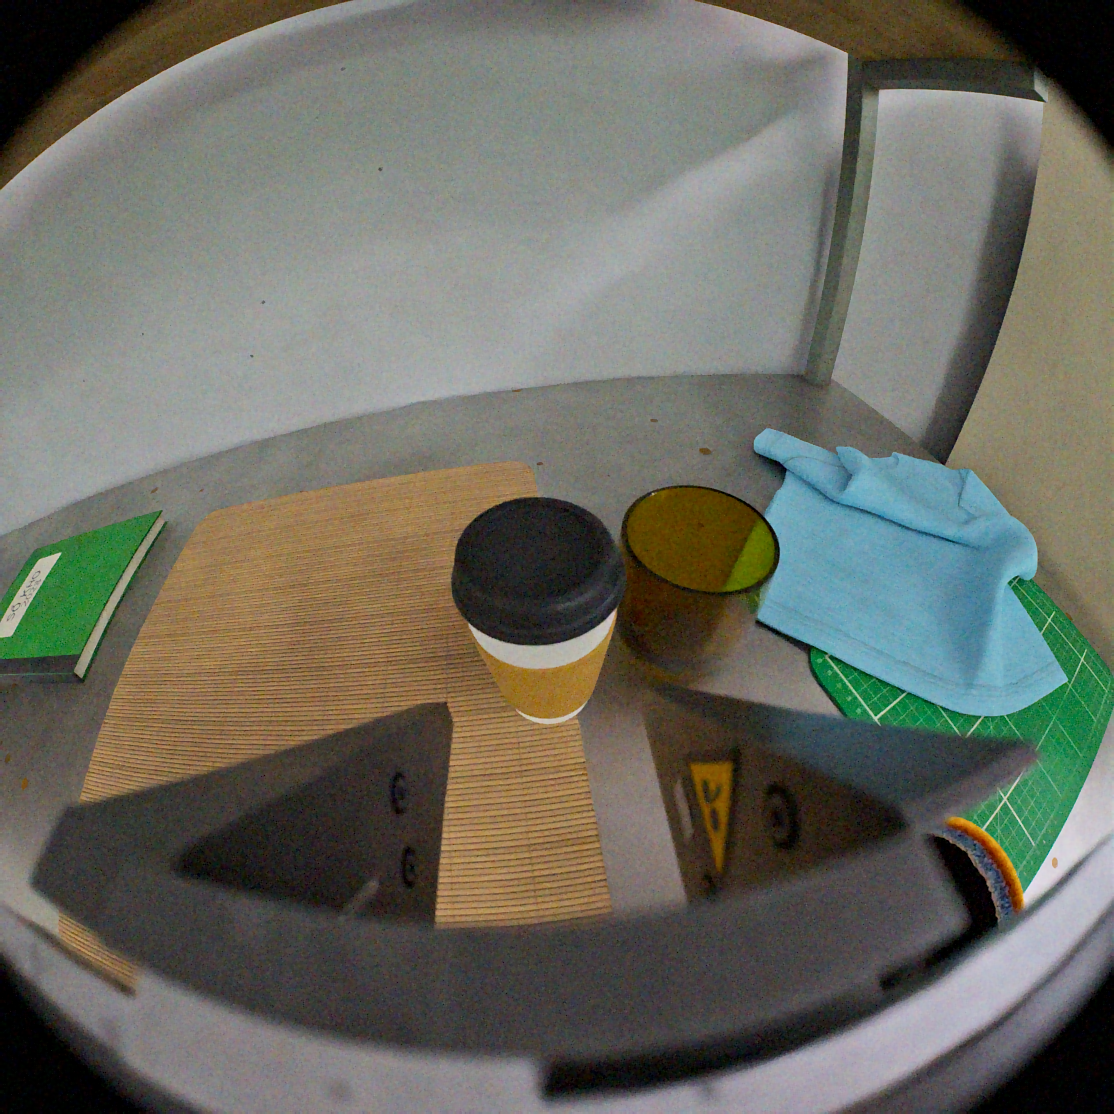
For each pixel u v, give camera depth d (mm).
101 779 173
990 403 520
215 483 418
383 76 246
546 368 526
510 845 176
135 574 316
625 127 327
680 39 247
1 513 397
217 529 349
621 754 211
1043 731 171
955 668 211
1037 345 387
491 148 329
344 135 283
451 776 200
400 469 403
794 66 260
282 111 241
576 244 421
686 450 407
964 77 123
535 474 385
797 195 390
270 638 261
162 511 390
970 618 230
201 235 304
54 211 188
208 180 264
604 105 307
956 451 626
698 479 373
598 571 149
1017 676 200
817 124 316
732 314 507
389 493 368
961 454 615
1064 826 124
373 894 51
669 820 90
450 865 169
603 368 539
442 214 371
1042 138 185
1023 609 239
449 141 315
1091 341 284
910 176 352
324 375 467
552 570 152
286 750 57
